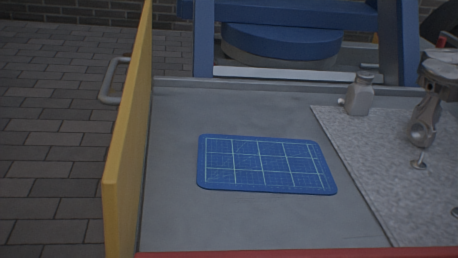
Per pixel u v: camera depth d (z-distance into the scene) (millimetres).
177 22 3070
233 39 1283
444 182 765
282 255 359
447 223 663
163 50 2709
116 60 666
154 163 732
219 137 826
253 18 1310
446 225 659
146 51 729
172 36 2978
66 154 1600
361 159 805
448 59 849
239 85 1039
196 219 619
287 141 839
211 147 791
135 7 2980
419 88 1121
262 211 650
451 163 827
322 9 1334
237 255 354
